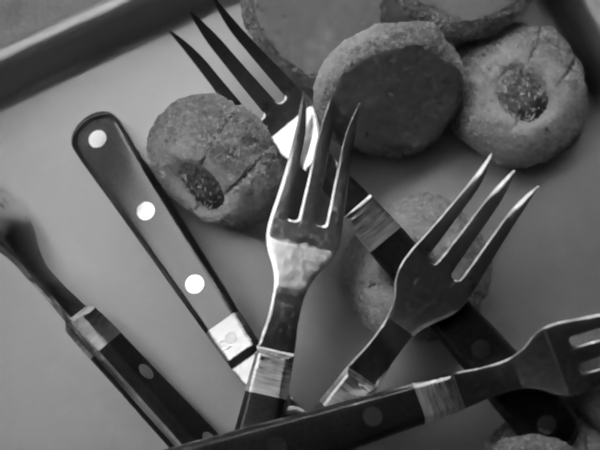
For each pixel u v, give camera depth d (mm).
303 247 442
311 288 477
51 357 475
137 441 472
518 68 462
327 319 476
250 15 460
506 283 477
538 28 474
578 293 476
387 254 444
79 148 471
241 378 442
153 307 476
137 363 458
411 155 466
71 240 478
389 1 485
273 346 433
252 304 476
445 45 442
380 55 436
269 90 483
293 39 460
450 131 481
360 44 436
